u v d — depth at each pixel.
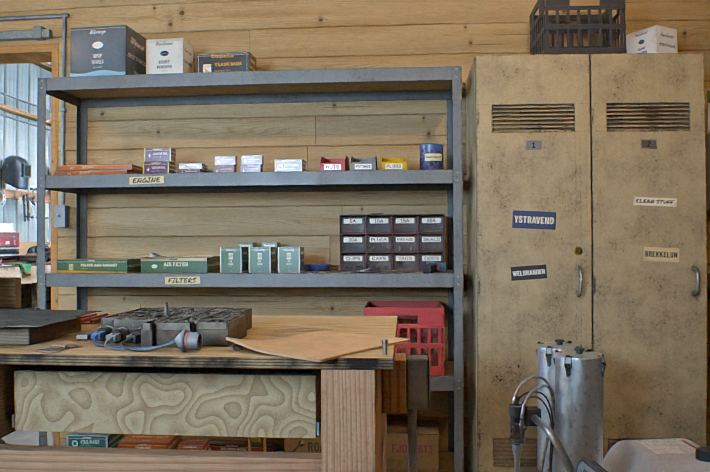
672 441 2.467
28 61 3.532
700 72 2.686
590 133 2.732
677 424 2.684
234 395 1.274
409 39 3.226
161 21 3.314
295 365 1.139
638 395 2.696
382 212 3.230
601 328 2.708
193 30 3.302
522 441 2.211
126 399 1.289
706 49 3.126
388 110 3.231
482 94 2.748
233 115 3.285
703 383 2.678
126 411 1.289
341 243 3.105
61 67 3.349
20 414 1.304
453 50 3.211
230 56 3.021
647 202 2.697
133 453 1.202
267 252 2.945
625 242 2.704
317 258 3.251
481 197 2.746
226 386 1.275
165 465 1.193
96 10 3.338
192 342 1.181
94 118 3.335
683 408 2.683
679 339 2.686
